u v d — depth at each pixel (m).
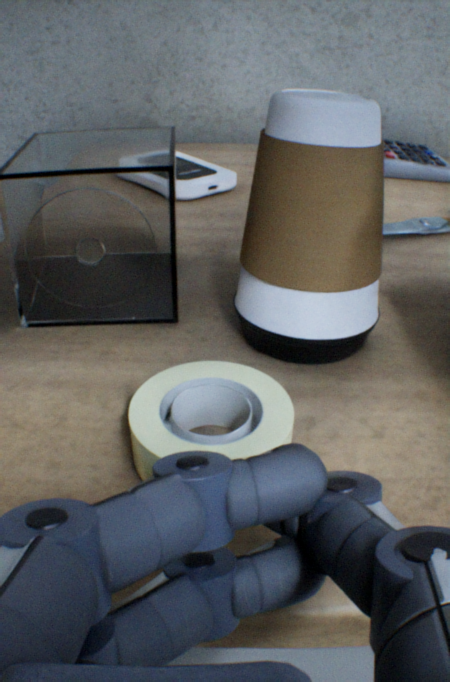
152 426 0.183
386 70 0.513
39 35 0.495
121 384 0.232
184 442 0.177
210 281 0.306
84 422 0.212
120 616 0.099
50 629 0.066
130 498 0.099
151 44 0.504
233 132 0.554
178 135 0.557
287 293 0.227
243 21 0.491
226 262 0.326
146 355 0.249
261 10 0.484
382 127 0.547
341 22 0.488
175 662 0.197
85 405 0.220
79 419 0.213
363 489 0.121
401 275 0.319
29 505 0.095
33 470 0.190
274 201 0.216
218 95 0.533
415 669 0.065
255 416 0.202
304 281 0.222
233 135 0.556
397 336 0.265
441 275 0.321
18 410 0.216
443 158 0.547
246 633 0.155
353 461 0.198
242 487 0.111
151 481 0.104
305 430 0.211
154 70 0.519
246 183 0.447
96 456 0.197
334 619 0.150
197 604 0.108
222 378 0.205
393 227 0.357
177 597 0.107
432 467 0.195
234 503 0.110
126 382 0.233
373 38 0.496
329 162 0.202
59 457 0.196
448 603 0.075
